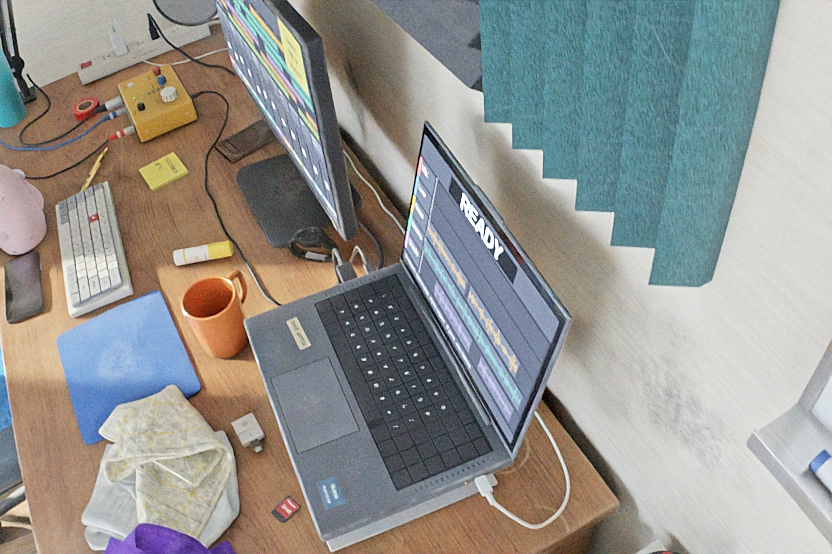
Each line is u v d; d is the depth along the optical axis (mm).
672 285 577
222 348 1057
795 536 590
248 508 915
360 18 1093
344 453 805
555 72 590
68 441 998
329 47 1307
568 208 756
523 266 696
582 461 921
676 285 577
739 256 534
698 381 655
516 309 721
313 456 806
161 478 930
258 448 967
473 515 887
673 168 493
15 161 1474
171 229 1276
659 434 764
